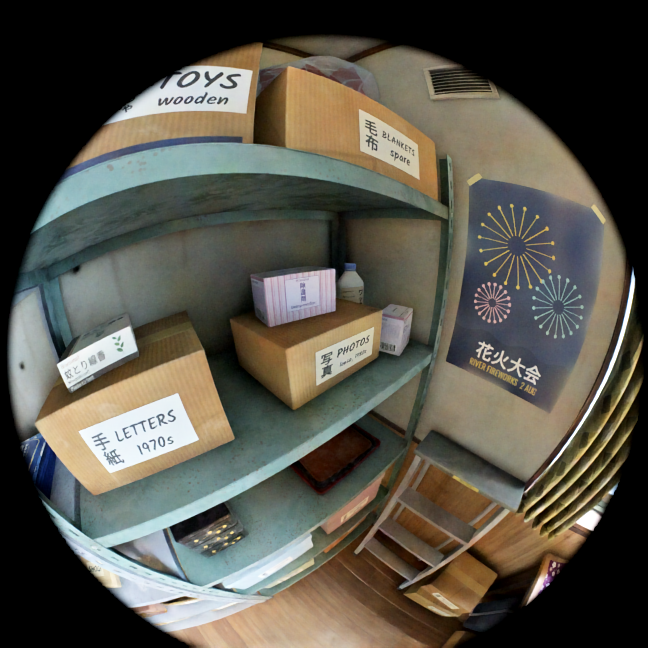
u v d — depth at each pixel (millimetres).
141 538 353
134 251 343
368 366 507
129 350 221
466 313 501
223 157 119
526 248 315
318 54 246
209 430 287
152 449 231
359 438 779
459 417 606
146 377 205
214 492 237
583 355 260
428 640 350
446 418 647
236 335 464
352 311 472
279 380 380
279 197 377
